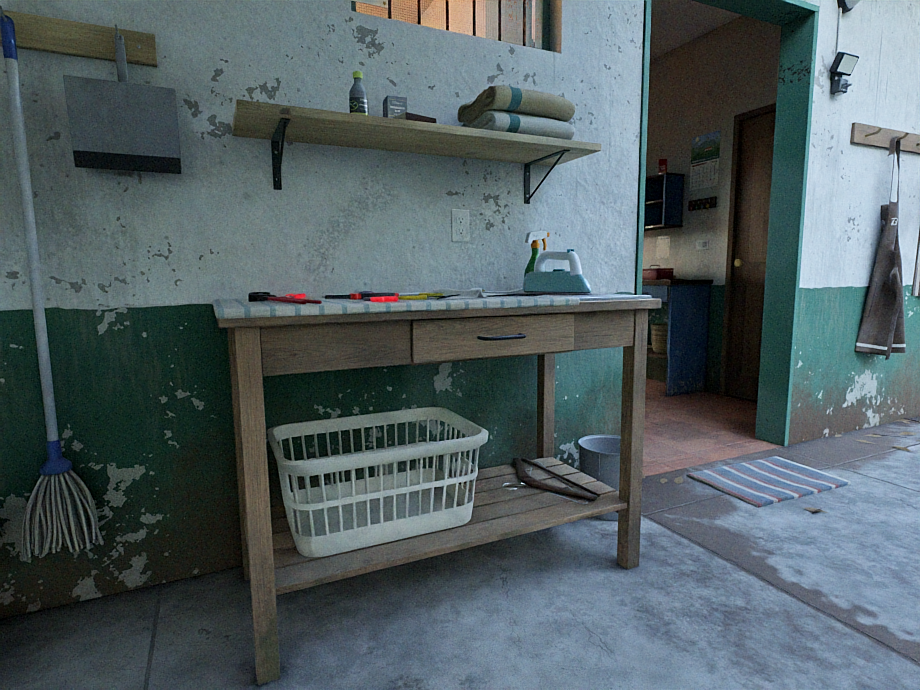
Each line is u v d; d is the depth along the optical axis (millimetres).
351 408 1820
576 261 1693
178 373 1582
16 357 1414
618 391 2323
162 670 1264
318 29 1639
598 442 2186
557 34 2026
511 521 1536
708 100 4029
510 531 1478
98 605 1520
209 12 1512
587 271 2179
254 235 1628
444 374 1956
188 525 1642
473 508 1625
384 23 1722
